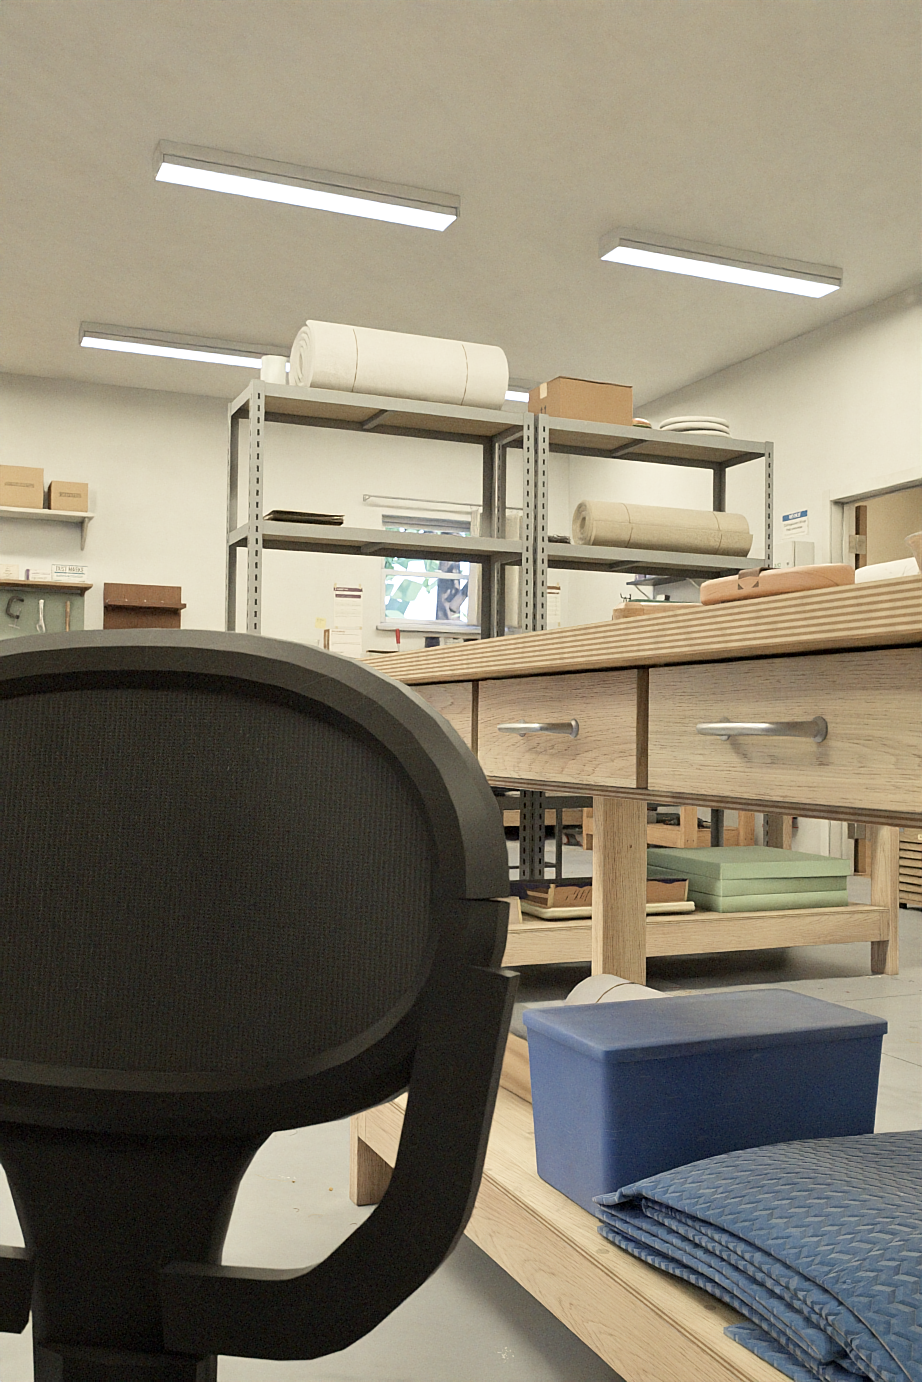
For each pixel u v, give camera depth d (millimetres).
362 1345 1576
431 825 630
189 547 8596
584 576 9489
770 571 1143
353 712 666
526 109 4636
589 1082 1430
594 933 2245
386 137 4867
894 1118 2538
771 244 5884
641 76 4394
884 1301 1034
